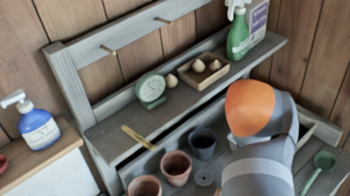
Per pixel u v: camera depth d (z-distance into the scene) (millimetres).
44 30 726
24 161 745
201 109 1342
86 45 757
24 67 724
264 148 596
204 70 1013
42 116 727
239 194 545
